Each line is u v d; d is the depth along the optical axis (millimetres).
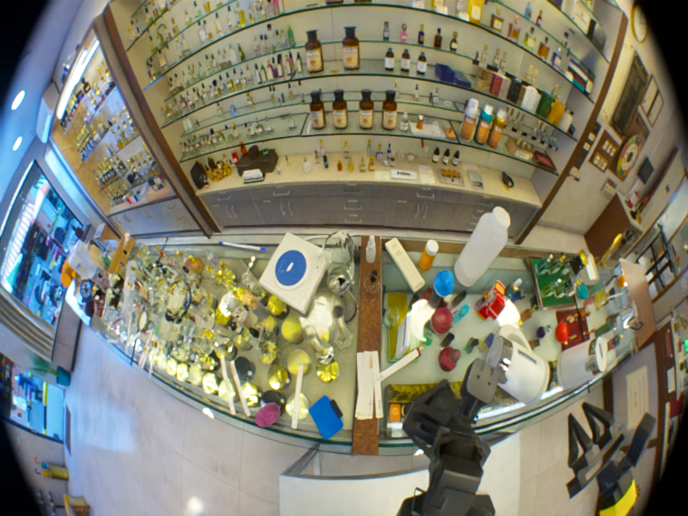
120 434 994
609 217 1047
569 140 765
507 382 400
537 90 699
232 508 903
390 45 887
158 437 1076
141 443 1013
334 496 489
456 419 213
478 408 210
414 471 511
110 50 391
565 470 636
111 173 1275
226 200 1614
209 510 865
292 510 467
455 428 194
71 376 1122
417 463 1028
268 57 963
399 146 1408
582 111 562
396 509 452
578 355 344
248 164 1419
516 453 447
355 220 1715
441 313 503
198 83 1016
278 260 649
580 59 406
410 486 483
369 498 479
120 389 1215
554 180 1007
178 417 1181
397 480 498
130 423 1077
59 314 1030
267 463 1081
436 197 1422
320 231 1835
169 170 1265
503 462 448
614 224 964
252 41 871
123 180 1599
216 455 1080
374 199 1518
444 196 1402
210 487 958
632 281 430
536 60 631
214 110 1204
